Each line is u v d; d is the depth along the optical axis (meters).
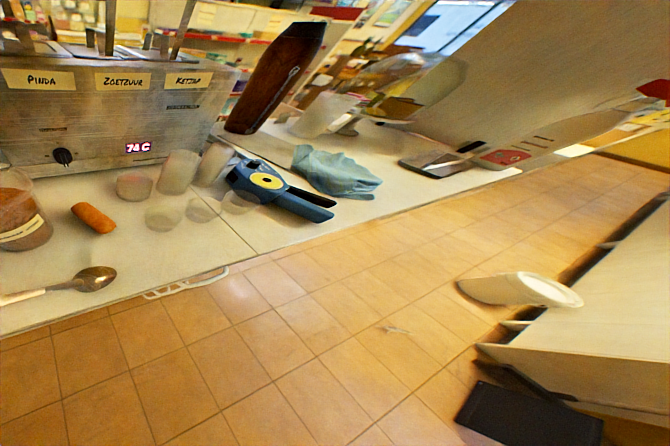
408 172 0.528
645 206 2.191
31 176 0.359
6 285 0.237
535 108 0.542
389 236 1.530
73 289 0.240
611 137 1.019
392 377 0.888
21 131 0.276
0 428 0.691
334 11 2.270
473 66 0.592
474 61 0.587
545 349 0.850
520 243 1.592
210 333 0.954
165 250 0.290
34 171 0.350
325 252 1.365
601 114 0.443
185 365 0.858
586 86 0.480
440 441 0.756
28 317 0.215
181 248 0.295
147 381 0.811
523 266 1.420
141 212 0.342
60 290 0.238
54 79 0.230
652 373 0.683
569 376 0.818
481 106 0.609
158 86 0.276
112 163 0.392
